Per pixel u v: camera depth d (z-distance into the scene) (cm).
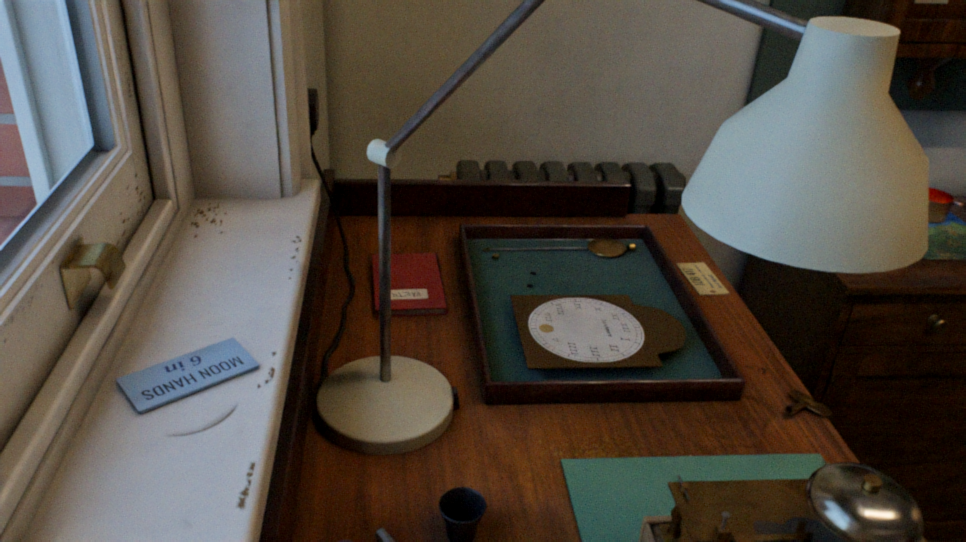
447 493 73.3
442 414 85.3
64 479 55.6
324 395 86.9
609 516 76.3
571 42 165.0
